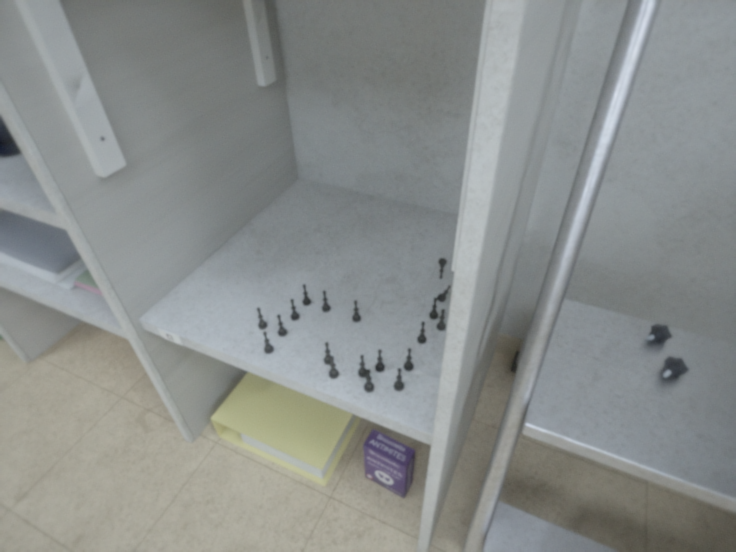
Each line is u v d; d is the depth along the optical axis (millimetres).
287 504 952
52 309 1262
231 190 943
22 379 1203
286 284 866
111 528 923
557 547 675
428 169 992
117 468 1017
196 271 899
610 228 901
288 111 1051
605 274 968
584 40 729
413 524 918
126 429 1089
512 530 694
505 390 1150
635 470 538
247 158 962
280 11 913
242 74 881
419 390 683
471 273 392
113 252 723
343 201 1080
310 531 912
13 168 810
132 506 955
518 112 358
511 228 614
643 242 891
